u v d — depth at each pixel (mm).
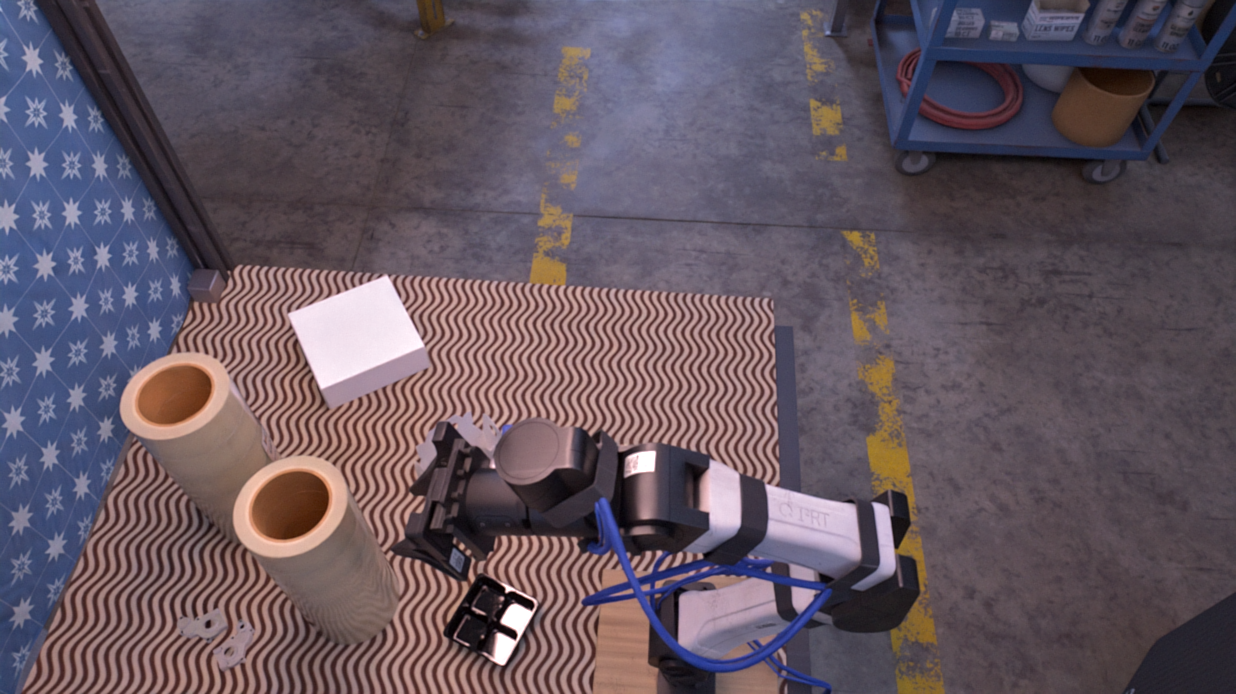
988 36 2479
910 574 764
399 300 1367
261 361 1359
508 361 1376
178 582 1160
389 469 1263
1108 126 2652
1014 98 2788
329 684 1095
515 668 1114
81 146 1129
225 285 1439
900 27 3029
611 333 1413
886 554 769
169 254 1356
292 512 1001
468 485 754
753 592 918
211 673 1097
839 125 2965
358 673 1103
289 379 1342
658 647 990
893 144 2675
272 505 962
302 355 1368
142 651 1110
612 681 1100
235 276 1451
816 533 751
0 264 1006
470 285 1458
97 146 1166
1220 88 2749
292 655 1113
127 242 1237
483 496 745
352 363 1298
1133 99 2574
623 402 1341
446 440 769
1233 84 2730
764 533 731
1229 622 1635
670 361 1387
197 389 1054
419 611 1150
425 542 720
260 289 1437
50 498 1113
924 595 2053
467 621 1144
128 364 1255
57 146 1084
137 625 1127
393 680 1100
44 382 1096
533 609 1130
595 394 1347
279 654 1113
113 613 1135
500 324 1415
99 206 1171
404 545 780
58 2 1038
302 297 1431
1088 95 2612
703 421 1327
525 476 668
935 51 2401
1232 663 1474
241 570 1172
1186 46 2492
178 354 1021
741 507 728
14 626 1072
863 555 755
